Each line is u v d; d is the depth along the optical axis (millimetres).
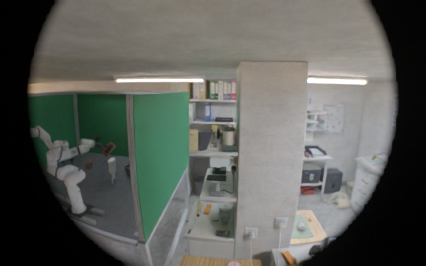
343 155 2832
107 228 971
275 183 957
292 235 1064
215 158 2498
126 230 986
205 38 525
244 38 521
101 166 1893
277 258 838
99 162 1997
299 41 530
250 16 357
